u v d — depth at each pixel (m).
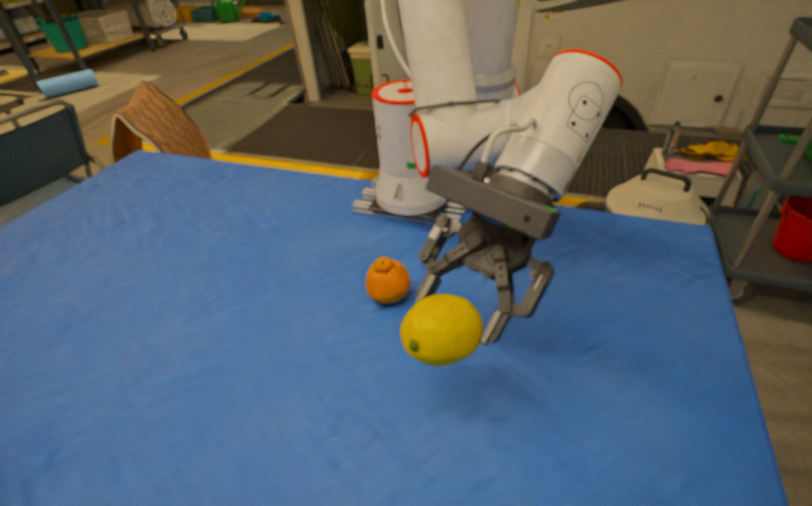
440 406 0.547
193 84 4.206
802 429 1.287
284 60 4.682
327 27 3.491
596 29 2.685
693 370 0.566
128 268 0.798
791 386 1.396
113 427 0.550
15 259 0.839
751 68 2.551
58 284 0.774
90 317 0.705
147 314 0.703
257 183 1.017
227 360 0.622
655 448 0.492
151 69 4.701
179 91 4.065
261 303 0.708
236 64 4.664
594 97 0.430
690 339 0.605
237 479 0.491
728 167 1.985
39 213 0.967
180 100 3.866
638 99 2.851
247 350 0.634
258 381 0.591
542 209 0.361
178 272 0.781
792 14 2.346
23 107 3.963
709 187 2.004
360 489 0.475
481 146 0.522
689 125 2.833
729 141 2.700
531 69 2.953
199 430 0.540
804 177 1.373
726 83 2.624
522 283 0.709
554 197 0.462
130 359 0.633
